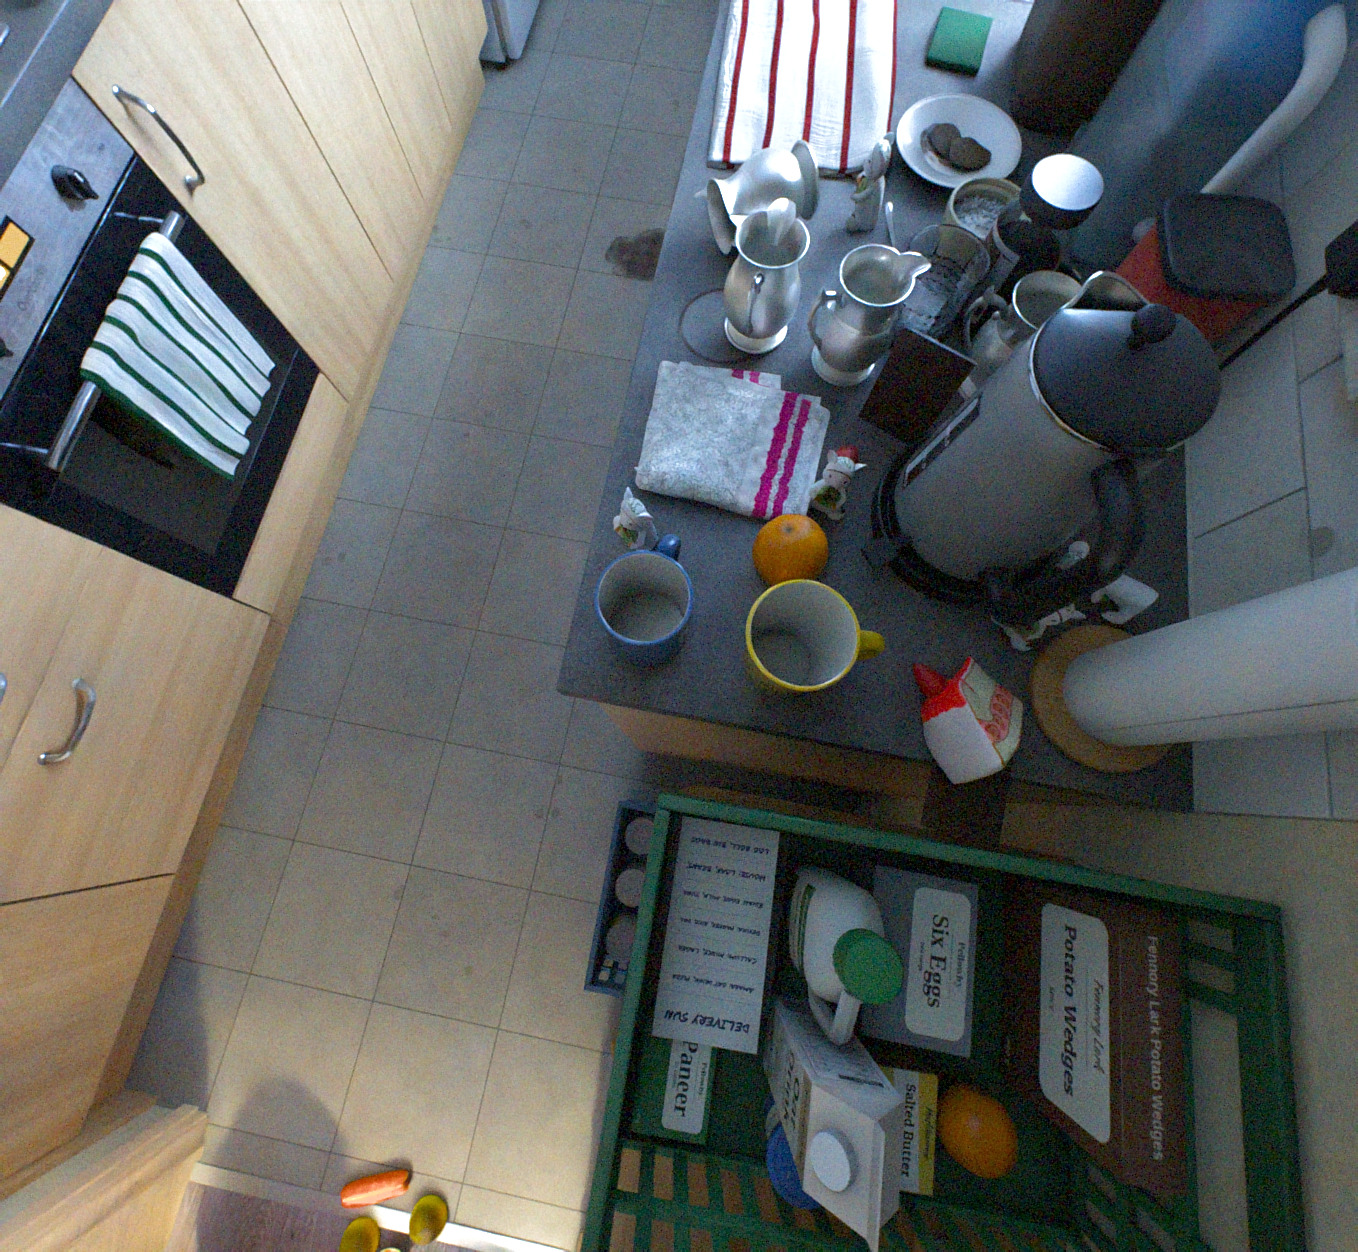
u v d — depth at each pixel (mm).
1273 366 504
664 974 553
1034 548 456
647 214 1805
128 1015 1219
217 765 1334
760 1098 569
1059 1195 549
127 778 1054
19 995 937
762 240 548
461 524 1555
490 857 1353
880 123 672
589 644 536
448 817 1374
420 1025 1270
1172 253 481
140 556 1003
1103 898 503
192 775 1196
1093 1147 447
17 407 794
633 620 534
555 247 1775
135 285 861
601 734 1420
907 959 534
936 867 619
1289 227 513
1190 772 507
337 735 1421
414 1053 1257
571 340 1694
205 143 983
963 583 522
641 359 610
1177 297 489
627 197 1821
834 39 714
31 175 763
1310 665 315
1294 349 489
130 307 855
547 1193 1196
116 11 823
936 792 499
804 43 713
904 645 535
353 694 1445
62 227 807
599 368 1671
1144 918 458
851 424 591
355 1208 1188
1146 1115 426
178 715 1137
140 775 1079
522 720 1429
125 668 1013
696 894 570
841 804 1380
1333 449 441
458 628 1486
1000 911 608
